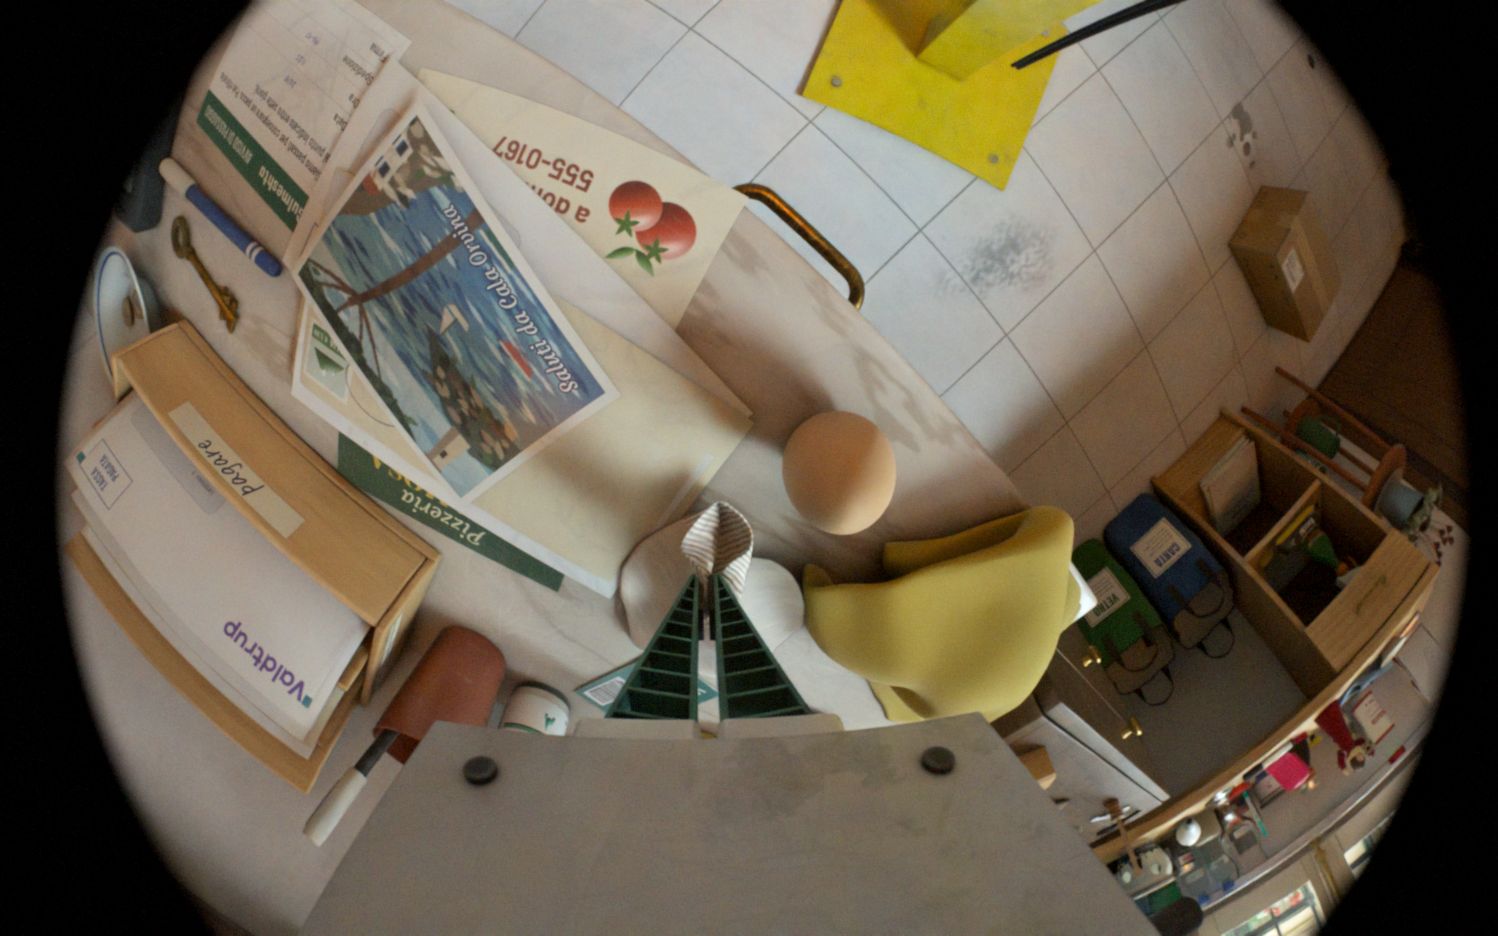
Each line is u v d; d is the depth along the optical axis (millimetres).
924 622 206
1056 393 1001
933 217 816
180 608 109
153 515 109
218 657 130
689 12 601
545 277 155
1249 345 887
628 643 259
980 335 938
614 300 161
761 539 220
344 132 113
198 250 122
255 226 126
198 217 113
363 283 144
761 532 217
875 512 151
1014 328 927
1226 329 874
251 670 128
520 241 147
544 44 612
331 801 136
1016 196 778
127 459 100
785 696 116
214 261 129
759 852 54
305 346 156
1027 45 591
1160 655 1047
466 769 60
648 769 70
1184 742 873
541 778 64
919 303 908
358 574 178
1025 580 194
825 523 152
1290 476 778
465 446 185
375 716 228
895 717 296
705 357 176
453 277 148
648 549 213
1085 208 773
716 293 163
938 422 189
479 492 197
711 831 58
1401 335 591
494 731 73
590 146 133
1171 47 521
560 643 261
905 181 780
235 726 138
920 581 200
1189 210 732
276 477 164
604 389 174
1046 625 201
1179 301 854
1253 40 422
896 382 180
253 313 149
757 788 67
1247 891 499
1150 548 1027
